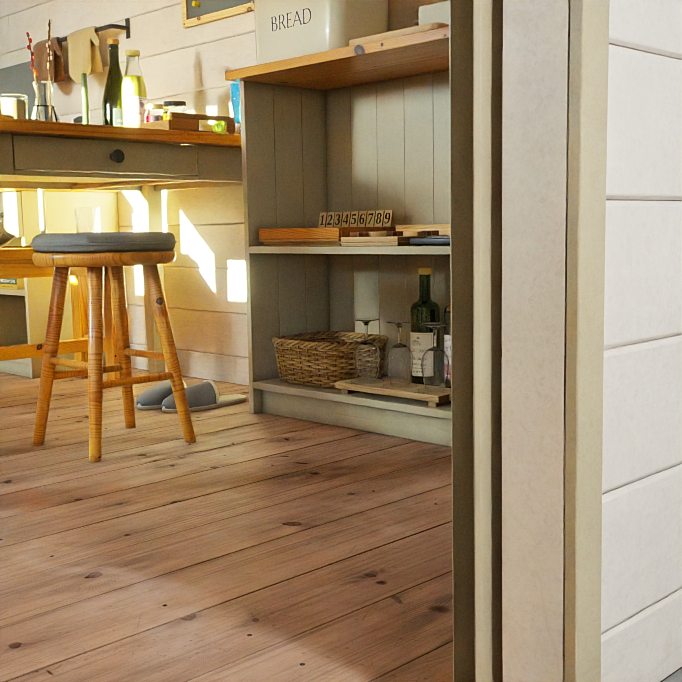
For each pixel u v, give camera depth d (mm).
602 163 880
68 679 1097
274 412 2625
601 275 893
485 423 945
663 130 984
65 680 1095
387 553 1494
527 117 888
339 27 2318
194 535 1600
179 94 3242
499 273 944
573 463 890
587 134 859
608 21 869
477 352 932
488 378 944
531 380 913
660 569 1048
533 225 895
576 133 855
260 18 2488
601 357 903
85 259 2102
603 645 971
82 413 2702
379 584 1366
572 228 867
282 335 2654
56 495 1862
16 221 3292
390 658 1131
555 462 903
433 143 2491
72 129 2312
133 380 2204
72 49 3494
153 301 2258
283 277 2682
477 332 930
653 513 1027
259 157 2592
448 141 2455
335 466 2044
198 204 3221
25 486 1935
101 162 2428
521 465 930
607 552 965
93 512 1744
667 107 987
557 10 857
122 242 2113
